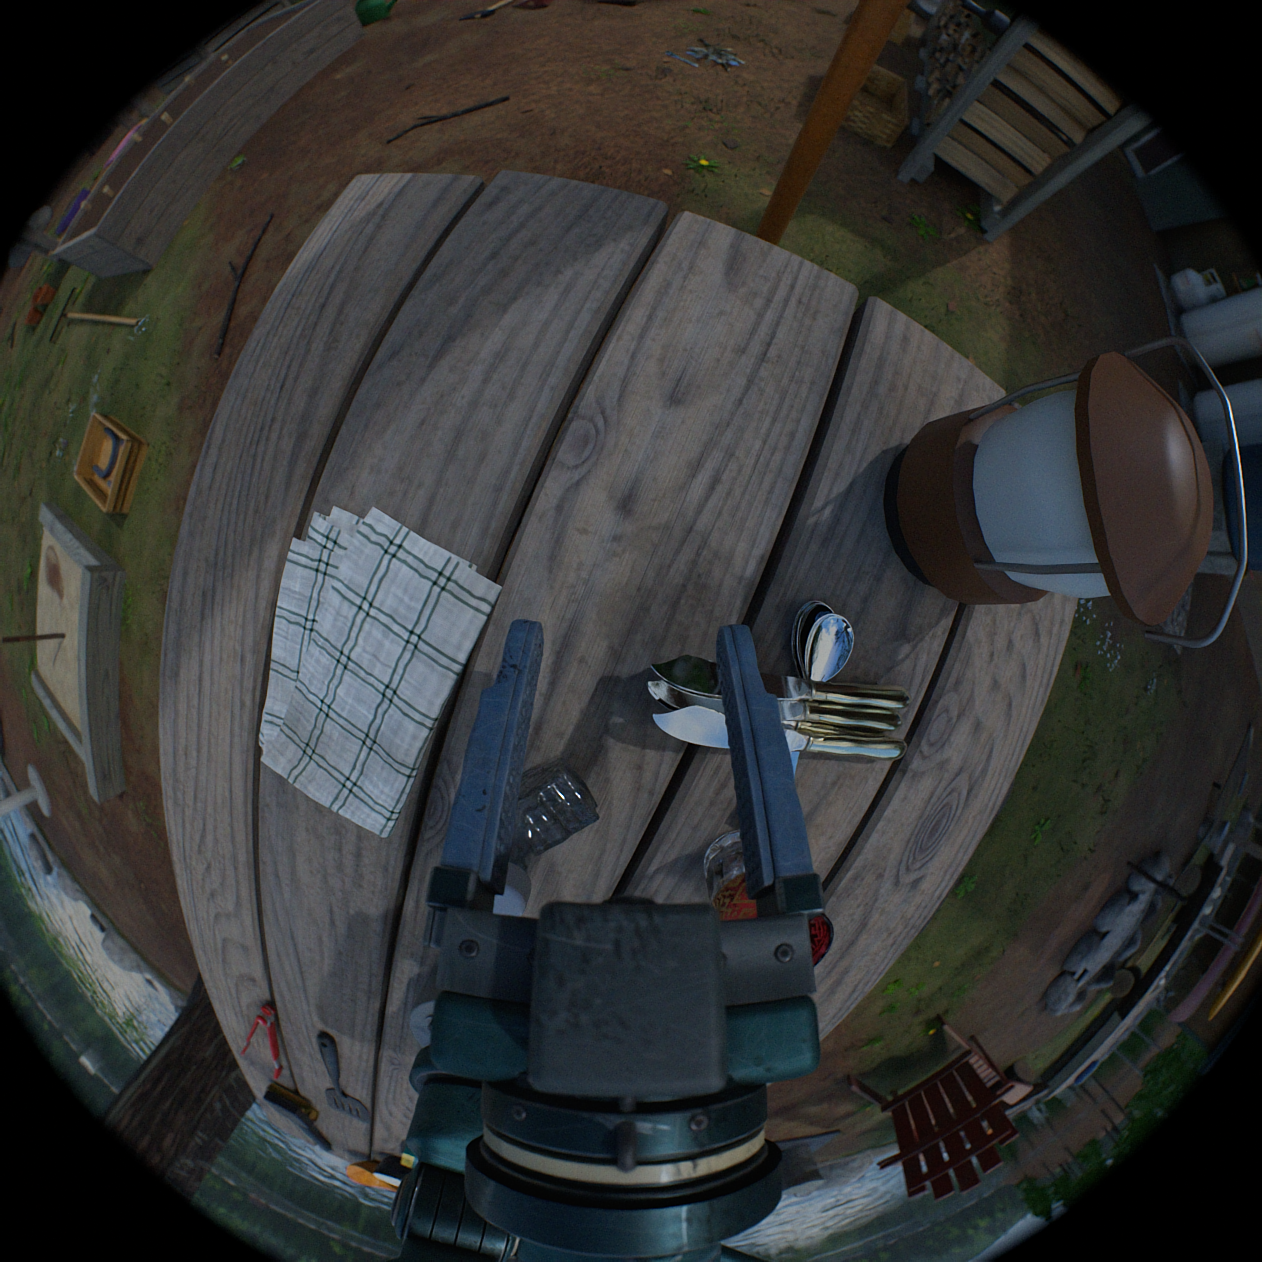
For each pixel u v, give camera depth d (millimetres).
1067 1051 1634
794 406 245
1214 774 1254
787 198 386
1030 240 862
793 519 264
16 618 893
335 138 752
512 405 241
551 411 245
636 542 252
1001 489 153
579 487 248
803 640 252
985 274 894
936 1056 1322
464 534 250
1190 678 1115
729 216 879
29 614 902
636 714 264
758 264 232
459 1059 57
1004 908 1174
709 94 794
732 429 246
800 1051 60
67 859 1085
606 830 272
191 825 269
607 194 223
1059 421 115
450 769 265
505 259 228
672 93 793
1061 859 1166
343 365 233
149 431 873
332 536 241
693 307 236
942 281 903
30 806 1049
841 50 139
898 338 240
